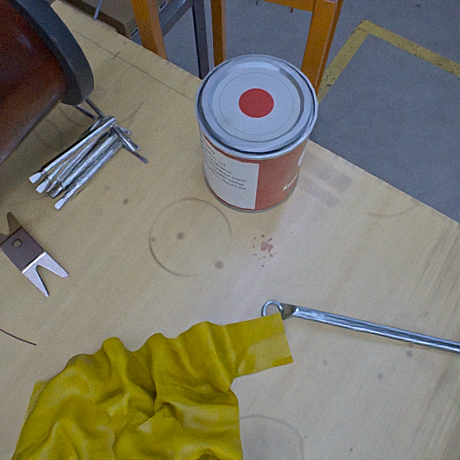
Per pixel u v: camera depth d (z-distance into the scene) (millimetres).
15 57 323
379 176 1414
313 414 387
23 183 465
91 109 497
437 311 419
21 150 479
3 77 321
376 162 1431
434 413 388
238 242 443
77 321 416
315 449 378
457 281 429
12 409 389
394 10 1653
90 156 461
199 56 1172
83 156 460
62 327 414
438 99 1515
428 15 1645
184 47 1593
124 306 420
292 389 395
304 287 427
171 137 485
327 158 476
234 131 354
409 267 434
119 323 415
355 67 1562
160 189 463
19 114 344
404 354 405
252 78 372
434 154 1441
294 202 458
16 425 385
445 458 375
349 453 377
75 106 463
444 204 1380
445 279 429
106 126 447
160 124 490
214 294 424
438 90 1528
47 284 428
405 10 1653
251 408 389
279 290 426
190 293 425
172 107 498
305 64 672
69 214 453
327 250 440
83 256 438
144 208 455
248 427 384
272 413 388
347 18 1640
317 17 587
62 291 425
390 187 464
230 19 1639
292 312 386
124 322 415
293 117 359
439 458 375
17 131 353
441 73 1553
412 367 401
